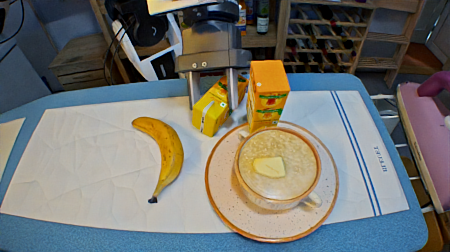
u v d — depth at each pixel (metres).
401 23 1.445
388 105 1.192
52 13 1.330
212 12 0.292
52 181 0.327
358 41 1.474
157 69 0.687
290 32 1.464
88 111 0.422
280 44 1.321
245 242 0.268
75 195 0.312
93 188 0.319
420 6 1.182
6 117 0.442
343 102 0.399
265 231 0.261
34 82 1.229
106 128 0.392
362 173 0.310
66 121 0.410
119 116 0.408
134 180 0.326
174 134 0.338
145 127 0.359
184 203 0.302
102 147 0.367
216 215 0.290
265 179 0.261
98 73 1.367
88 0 1.303
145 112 0.409
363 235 0.257
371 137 0.347
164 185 0.307
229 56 0.301
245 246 0.265
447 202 0.244
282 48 1.423
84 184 0.323
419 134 0.324
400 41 1.391
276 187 0.254
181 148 0.329
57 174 0.335
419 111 0.334
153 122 0.355
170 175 0.307
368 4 1.147
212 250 0.264
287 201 0.239
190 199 0.306
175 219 0.288
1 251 1.010
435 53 2.056
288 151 0.281
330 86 0.432
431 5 1.802
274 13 1.428
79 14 1.377
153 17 0.572
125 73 1.465
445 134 0.275
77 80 1.399
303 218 0.268
